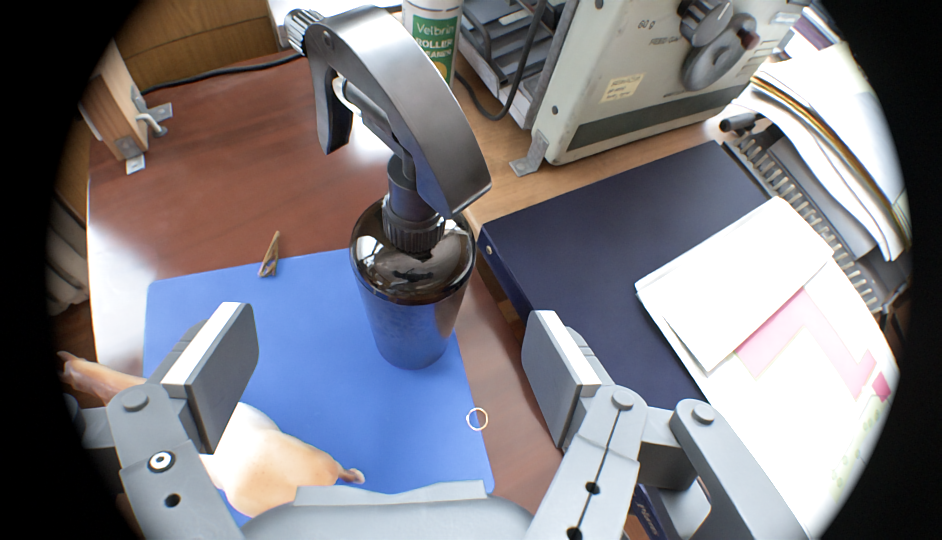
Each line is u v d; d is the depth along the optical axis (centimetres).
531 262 35.5
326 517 5.2
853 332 38.0
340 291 37.9
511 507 5.9
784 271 38.9
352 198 43.5
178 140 43.3
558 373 9.9
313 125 47.5
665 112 45.0
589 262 36.6
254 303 35.9
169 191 40.0
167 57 50.0
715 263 38.2
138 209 38.4
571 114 37.2
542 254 36.1
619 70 33.4
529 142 48.0
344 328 36.3
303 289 37.3
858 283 42.7
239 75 49.7
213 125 45.1
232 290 36.0
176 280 35.4
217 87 48.1
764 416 31.8
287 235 40.1
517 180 44.8
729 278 37.4
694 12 27.2
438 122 12.5
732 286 36.9
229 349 9.0
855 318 38.9
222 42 53.2
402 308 20.3
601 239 38.1
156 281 35.0
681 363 33.3
